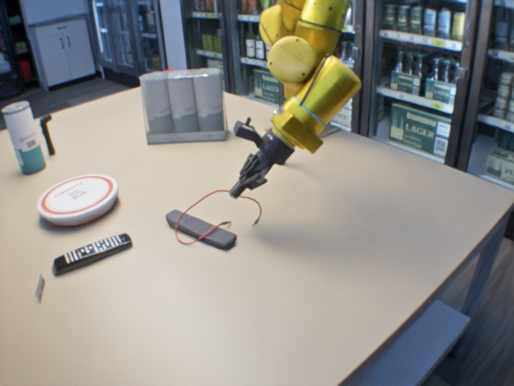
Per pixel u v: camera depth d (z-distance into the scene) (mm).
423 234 929
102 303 788
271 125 1543
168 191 1158
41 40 4621
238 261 885
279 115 856
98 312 767
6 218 1078
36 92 5089
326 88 812
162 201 1113
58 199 1062
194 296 799
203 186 1172
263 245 928
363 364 655
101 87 4928
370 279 814
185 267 875
